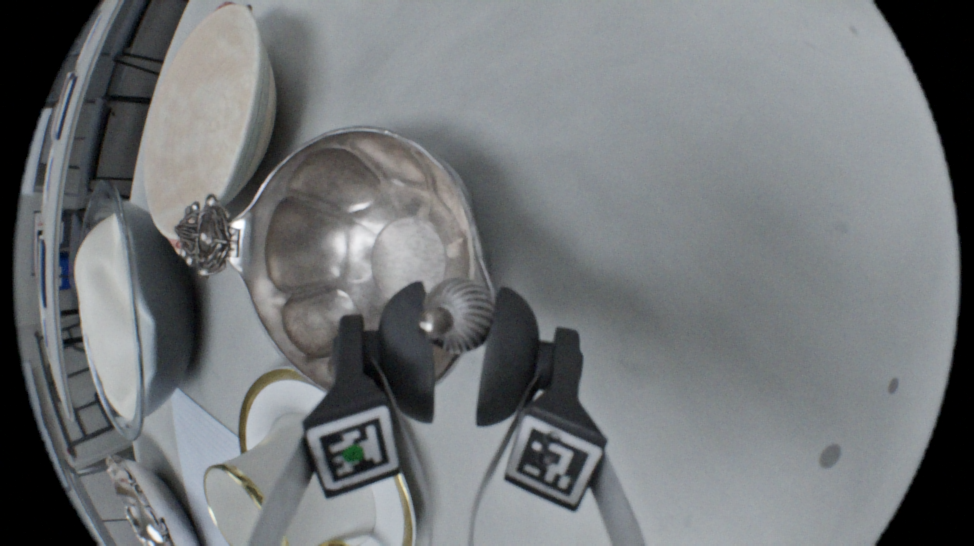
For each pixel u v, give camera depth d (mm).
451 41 192
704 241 155
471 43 188
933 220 103
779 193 141
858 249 127
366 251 204
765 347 146
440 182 172
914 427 107
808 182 135
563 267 178
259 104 184
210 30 209
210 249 170
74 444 1403
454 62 192
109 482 1441
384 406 87
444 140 196
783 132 138
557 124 175
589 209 172
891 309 120
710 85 148
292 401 217
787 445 141
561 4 170
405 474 216
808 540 132
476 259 126
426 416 105
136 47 1987
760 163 143
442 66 195
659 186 160
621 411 170
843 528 123
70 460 1270
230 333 271
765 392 146
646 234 164
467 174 192
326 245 201
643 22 157
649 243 163
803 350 139
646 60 158
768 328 145
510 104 183
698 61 149
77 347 2138
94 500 1202
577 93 171
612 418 172
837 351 132
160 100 230
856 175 125
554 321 180
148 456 385
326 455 81
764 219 144
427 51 198
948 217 95
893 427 116
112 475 342
